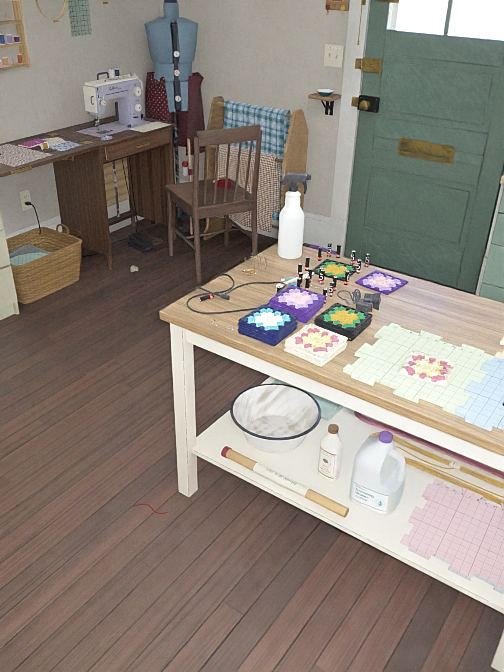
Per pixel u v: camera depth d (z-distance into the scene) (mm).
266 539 2213
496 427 1543
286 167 3825
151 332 3356
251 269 2246
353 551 2176
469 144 3432
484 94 3291
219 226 4466
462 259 3724
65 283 3756
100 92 3680
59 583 2047
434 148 3593
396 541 1937
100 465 2507
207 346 1987
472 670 1828
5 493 2372
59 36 3677
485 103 3306
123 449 2587
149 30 3926
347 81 3674
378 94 3603
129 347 3230
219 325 1926
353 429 2377
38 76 3648
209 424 2730
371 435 2322
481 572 1822
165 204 4304
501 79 3212
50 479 2437
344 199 4002
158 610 1972
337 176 3964
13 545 2172
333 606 1995
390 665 1836
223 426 2378
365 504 2032
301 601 2008
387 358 1772
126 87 3826
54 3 3585
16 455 2547
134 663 1827
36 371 3038
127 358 3145
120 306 3586
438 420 1564
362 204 3946
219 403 2854
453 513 2009
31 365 3080
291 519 2291
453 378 1696
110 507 2324
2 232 3232
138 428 2699
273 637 1903
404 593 2039
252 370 3077
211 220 4368
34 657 1837
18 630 1907
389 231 3928
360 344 1849
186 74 4082
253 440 2231
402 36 3399
